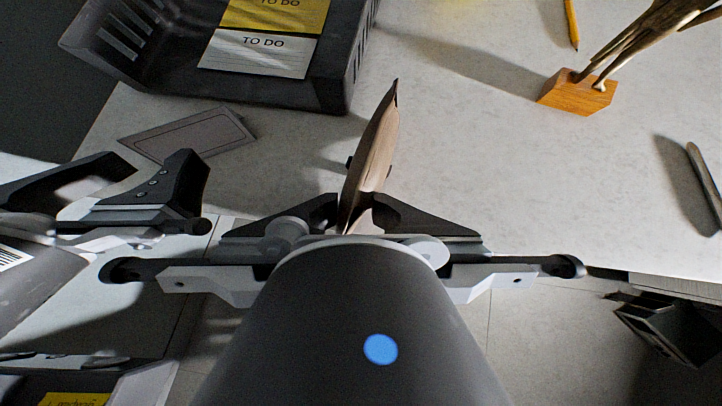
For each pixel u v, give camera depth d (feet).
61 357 0.404
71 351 1.623
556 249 0.676
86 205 1.517
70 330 1.588
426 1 0.925
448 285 0.229
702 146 0.759
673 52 0.857
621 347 2.780
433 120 0.787
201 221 0.365
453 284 0.231
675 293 2.216
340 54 0.843
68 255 0.349
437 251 0.220
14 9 1.075
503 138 0.768
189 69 0.828
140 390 0.348
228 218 3.042
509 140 0.767
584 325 2.843
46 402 0.312
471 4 0.920
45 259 0.325
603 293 2.936
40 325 1.425
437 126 0.781
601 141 0.764
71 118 1.351
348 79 0.636
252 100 0.764
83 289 1.609
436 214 0.704
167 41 0.861
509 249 0.676
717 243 0.679
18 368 0.348
